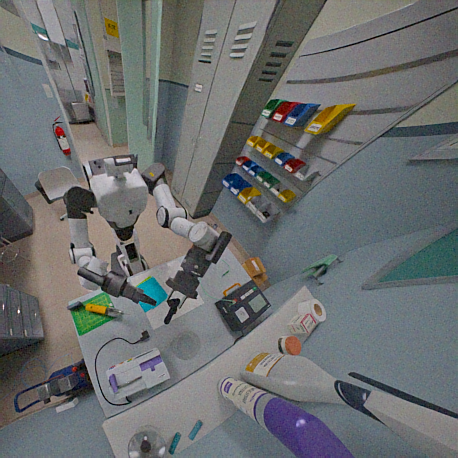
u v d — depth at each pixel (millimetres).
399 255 482
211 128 1153
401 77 643
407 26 636
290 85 834
